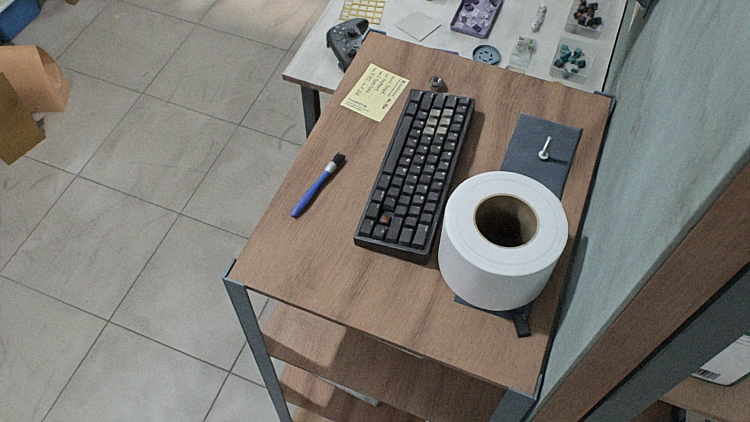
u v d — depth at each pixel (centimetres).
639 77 89.4
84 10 262.9
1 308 191.3
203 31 255.9
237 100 235.9
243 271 89.3
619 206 70.3
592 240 81.1
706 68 52.3
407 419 131.1
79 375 180.1
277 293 87.5
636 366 63.3
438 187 92.3
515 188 83.6
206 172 218.2
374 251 90.9
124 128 228.9
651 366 60.3
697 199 42.3
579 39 145.5
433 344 83.4
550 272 81.7
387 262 90.0
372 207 91.7
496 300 83.0
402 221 89.9
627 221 63.0
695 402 64.4
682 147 51.2
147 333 186.8
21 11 252.2
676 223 45.4
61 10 263.0
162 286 195.0
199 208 210.3
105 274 197.3
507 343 83.5
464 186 84.0
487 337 83.9
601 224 78.4
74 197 212.9
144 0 266.1
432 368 109.3
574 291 81.5
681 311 51.3
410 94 104.4
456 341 83.6
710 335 52.4
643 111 76.1
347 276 88.8
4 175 217.8
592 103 105.9
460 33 146.7
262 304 191.7
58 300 192.8
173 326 188.0
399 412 131.9
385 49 112.9
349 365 109.6
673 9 80.1
